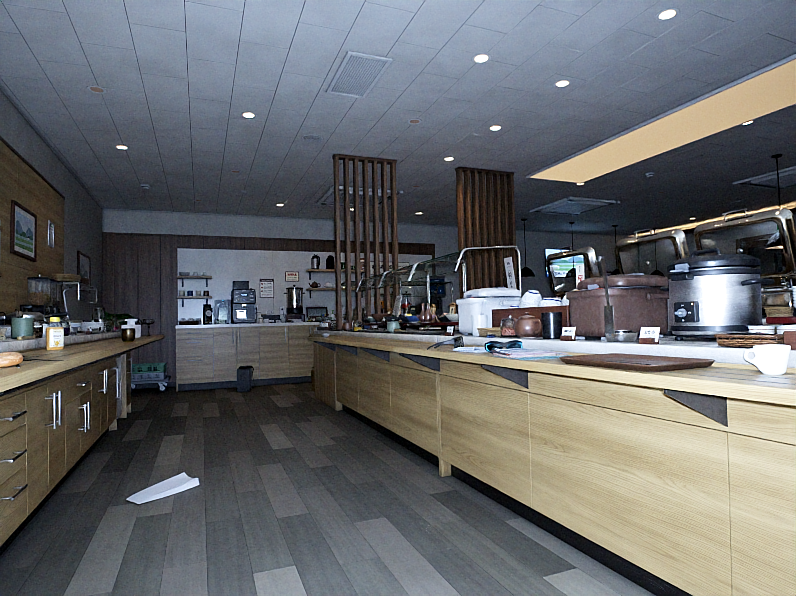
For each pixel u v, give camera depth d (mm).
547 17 2789
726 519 1262
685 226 9697
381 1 2617
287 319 7590
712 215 8641
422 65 3303
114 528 2159
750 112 4106
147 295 7167
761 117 4274
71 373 2798
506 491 2202
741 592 1223
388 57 3190
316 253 8129
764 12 2746
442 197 6947
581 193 6895
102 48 2962
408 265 8725
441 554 1865
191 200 6719
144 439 3877
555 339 1999
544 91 3727
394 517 2234
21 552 1924
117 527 2169
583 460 1752
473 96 3790
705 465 1319
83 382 3039
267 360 7122
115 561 1849
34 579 1713
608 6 2692
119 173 5427
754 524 1195
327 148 4856
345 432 3988
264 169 5462
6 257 3506
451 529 2088
